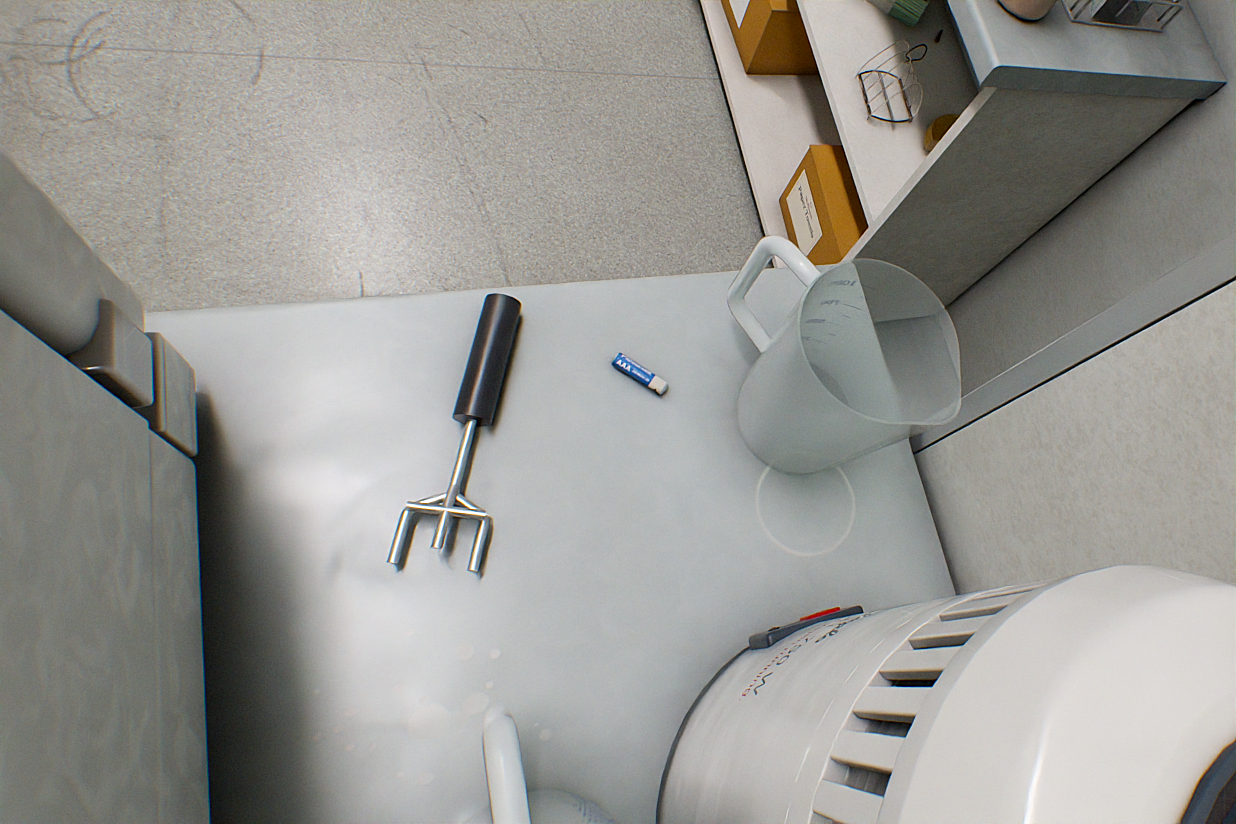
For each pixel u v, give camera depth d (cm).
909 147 135.5
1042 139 107.7
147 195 128.6
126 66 134.6
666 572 52.6
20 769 23.5
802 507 58.2
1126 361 43.0
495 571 48.5
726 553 54.7
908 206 116.3
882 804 22.7
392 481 48.1
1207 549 39.8
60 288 30.2
